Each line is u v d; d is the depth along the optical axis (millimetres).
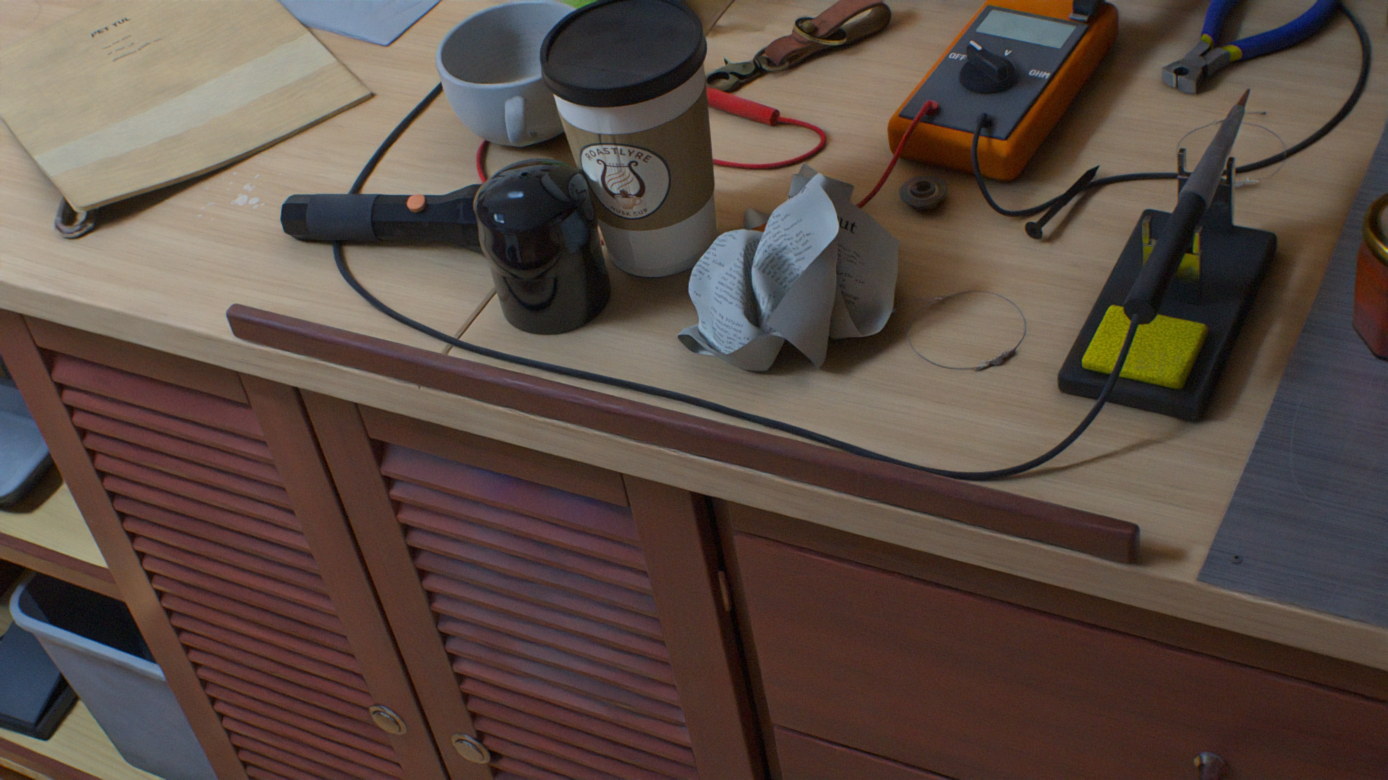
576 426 1162
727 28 1423
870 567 1167
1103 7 1323
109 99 1476
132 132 1433
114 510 1551
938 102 1272
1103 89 1310
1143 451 1081
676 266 1237
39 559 1713
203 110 1444
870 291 1166
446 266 1282
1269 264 1163
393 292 1272
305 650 1561
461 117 1340
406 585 1419
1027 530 1043
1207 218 1169
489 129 1331
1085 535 1025
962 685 1197
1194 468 1067
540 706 1456
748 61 1391
